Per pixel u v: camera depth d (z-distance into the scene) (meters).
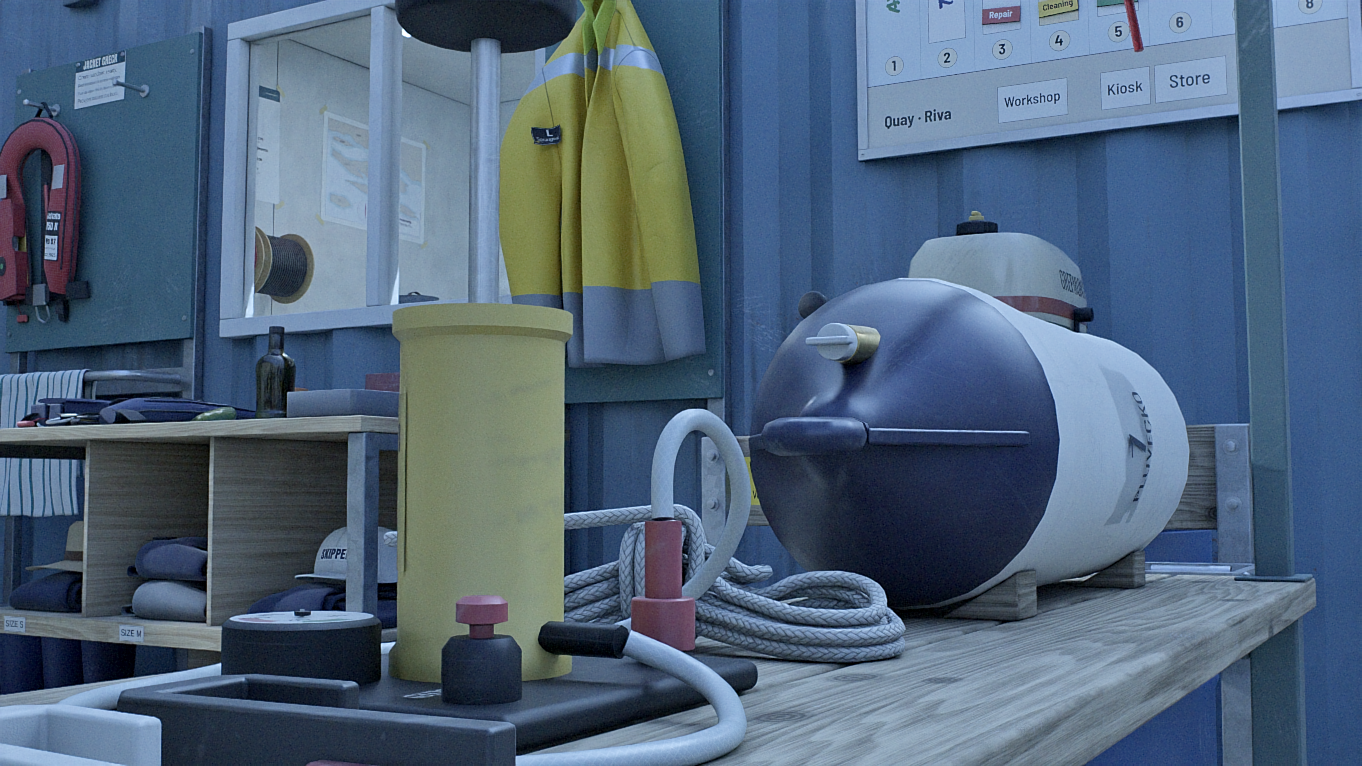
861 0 2.721
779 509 0.876
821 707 0.521
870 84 2.706
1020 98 2.558
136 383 3.642
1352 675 2.254
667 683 0.509
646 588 0.561
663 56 2.898
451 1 0.523
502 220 2.883
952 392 0.811
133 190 3.677
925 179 2.689
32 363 3.965
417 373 0.520
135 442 2.939
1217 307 2.411
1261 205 1.243
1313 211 2.314
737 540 0.648
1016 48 2.568
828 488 0.809
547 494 0.523
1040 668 0.631
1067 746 0.521
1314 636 2.267
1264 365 1.233
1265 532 1.223
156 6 3.790
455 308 0.511
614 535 2.934
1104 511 0.946
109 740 0.282
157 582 2.784
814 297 1.749
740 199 2.841
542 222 2.853
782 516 0.876
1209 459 1.786
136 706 0.310
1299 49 2.327
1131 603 0.988
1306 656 2.271
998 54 2.584
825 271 2.753
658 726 0.480
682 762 0.401
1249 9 1.258
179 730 0.304
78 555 3.002
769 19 2.868
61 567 2.932
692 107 2.856
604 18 2.838
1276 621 1.025
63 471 3.462
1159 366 2.423
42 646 3.496
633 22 2.816
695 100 2.854
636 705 0.487
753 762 0.416
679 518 0.713
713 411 2.803
